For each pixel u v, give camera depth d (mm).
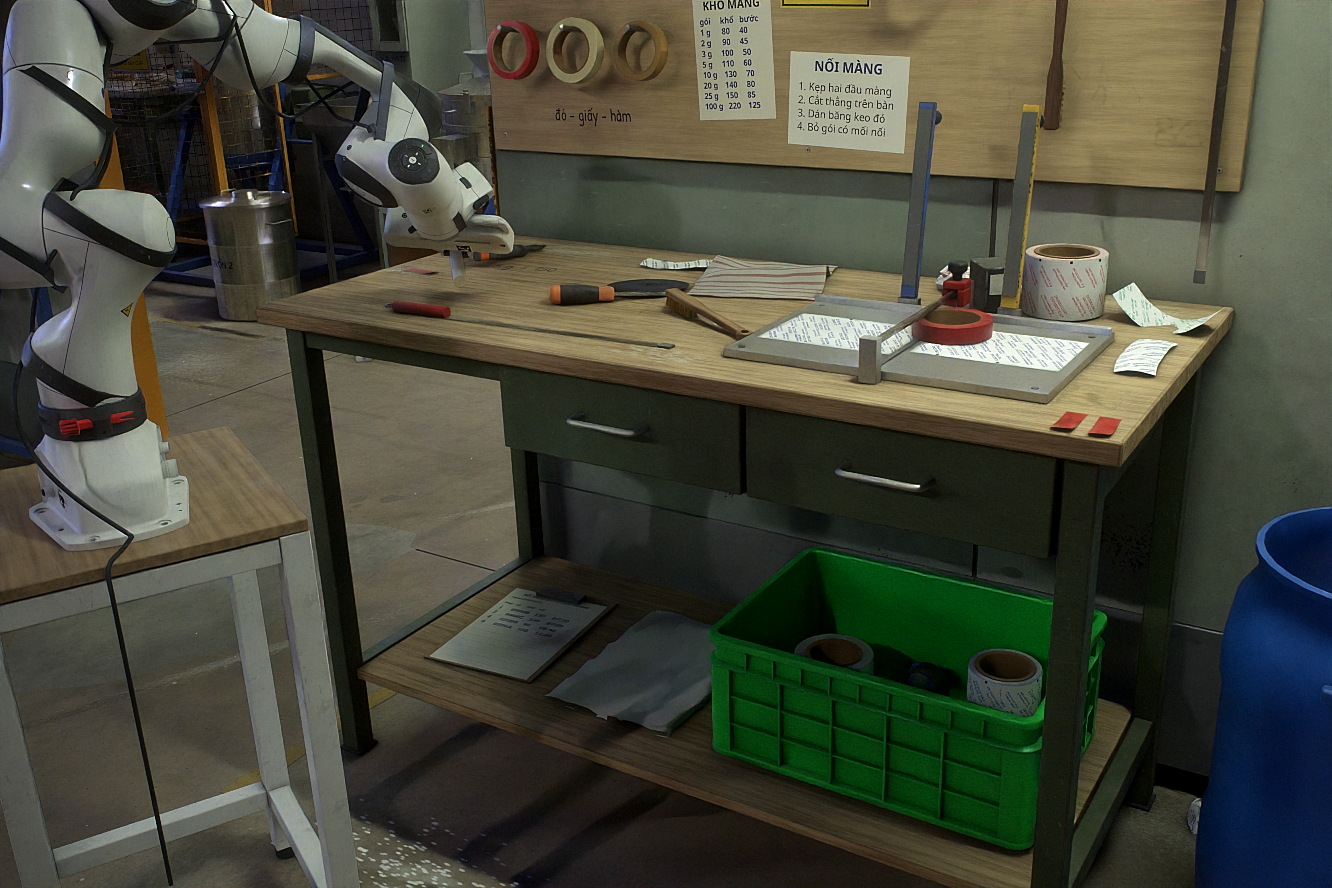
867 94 2078
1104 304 1935
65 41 1509
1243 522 1987
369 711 2387
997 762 1769
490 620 2485
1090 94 1895
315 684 1625
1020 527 1513
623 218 2433
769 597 2115
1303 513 1787
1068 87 1908
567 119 2409
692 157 2290
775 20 2124
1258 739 1670
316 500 2216
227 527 1539
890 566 2166
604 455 1824
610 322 1931
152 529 1518
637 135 2337
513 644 2394
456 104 5090
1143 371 1601
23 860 1496
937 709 1790
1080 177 1940
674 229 2379
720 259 2232
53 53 1499
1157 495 1975
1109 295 1984
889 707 1829
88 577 1442
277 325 2082
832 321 1847
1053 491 1478
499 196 2578
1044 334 1751
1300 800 1631
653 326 1902
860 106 2091
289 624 1604
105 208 1476
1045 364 1624
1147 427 1491
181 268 6282
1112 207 1946
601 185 2436
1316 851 1633
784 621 2179
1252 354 1904
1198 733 2135
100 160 1519
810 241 2236
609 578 2648
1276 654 1620
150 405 3488
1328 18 1719
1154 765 2145
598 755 2065
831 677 1870
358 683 2349
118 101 6356
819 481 1643
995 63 1955
